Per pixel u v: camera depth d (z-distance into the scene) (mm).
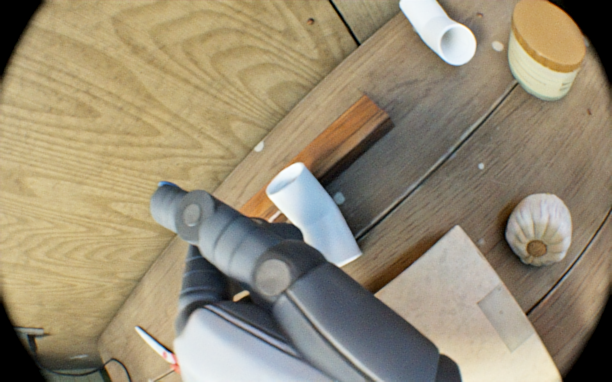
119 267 364
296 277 95
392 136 267
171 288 373
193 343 83
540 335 163
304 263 98
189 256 134
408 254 240
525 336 129
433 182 241
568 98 180
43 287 276
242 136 324
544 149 192
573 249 163
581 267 155
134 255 366
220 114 281
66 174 208
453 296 162
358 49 300
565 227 134
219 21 201
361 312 82
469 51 209
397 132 265
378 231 257
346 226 248
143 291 407
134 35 166
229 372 74
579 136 172
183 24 185
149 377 379
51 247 248
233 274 108
